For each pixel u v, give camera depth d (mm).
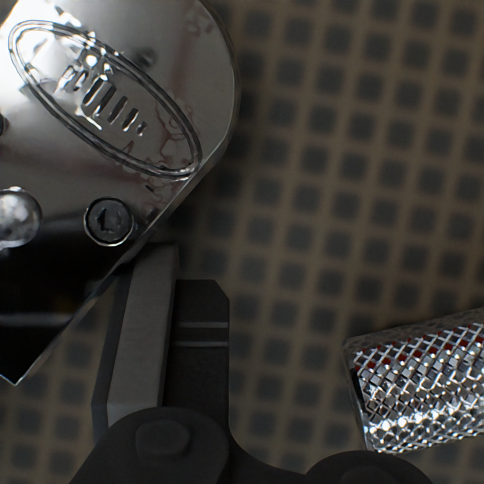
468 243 134
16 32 101
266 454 138
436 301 135
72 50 101
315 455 139
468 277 135
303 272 134
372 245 134
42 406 136
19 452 137
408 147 132
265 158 131
